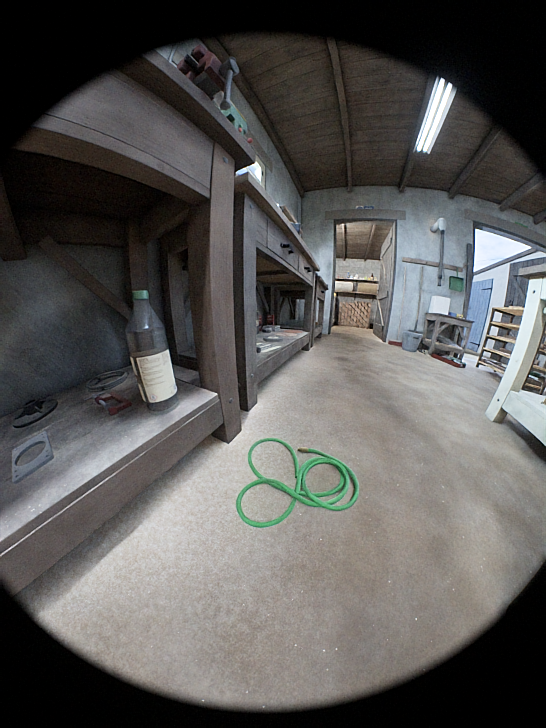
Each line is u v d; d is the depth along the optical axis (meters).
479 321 2.330
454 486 0.249
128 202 0.294
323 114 0.579
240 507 0.292
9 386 0.190
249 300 0.511
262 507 0.301
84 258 0.336
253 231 0.437
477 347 2.426
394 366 1.211
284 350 0.928
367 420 0.581
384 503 0.274
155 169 0.125
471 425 0.441
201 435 0.369
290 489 0.316
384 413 0.615
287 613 0.111
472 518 0.155
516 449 0.239
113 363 0.542
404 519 0.225
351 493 0.317
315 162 1.285
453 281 1.424
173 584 0.136
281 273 0.921
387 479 0.333
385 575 0.137
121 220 0.371
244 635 0.079
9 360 0.187
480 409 0.528
